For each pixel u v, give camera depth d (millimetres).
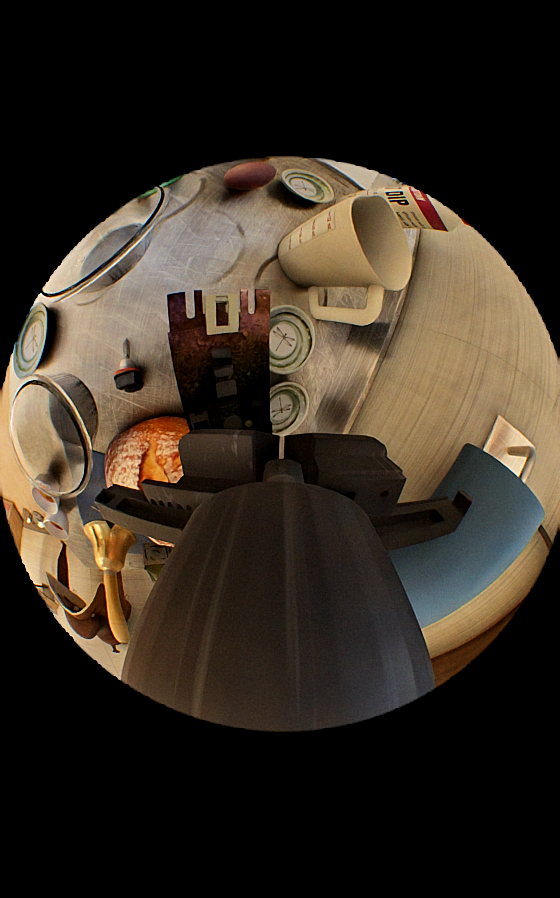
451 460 169
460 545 66
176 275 112
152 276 98
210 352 113
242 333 117
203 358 113
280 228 118
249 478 61
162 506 54
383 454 57
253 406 161
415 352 204
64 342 67
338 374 300
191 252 101
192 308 146
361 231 96
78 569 532
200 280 130
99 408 138
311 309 192
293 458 93
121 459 133
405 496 221
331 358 290
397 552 119
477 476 71
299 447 80
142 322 124
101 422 147
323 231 78
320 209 102
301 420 303
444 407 177
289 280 176
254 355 132
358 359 265
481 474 68
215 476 61
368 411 278
